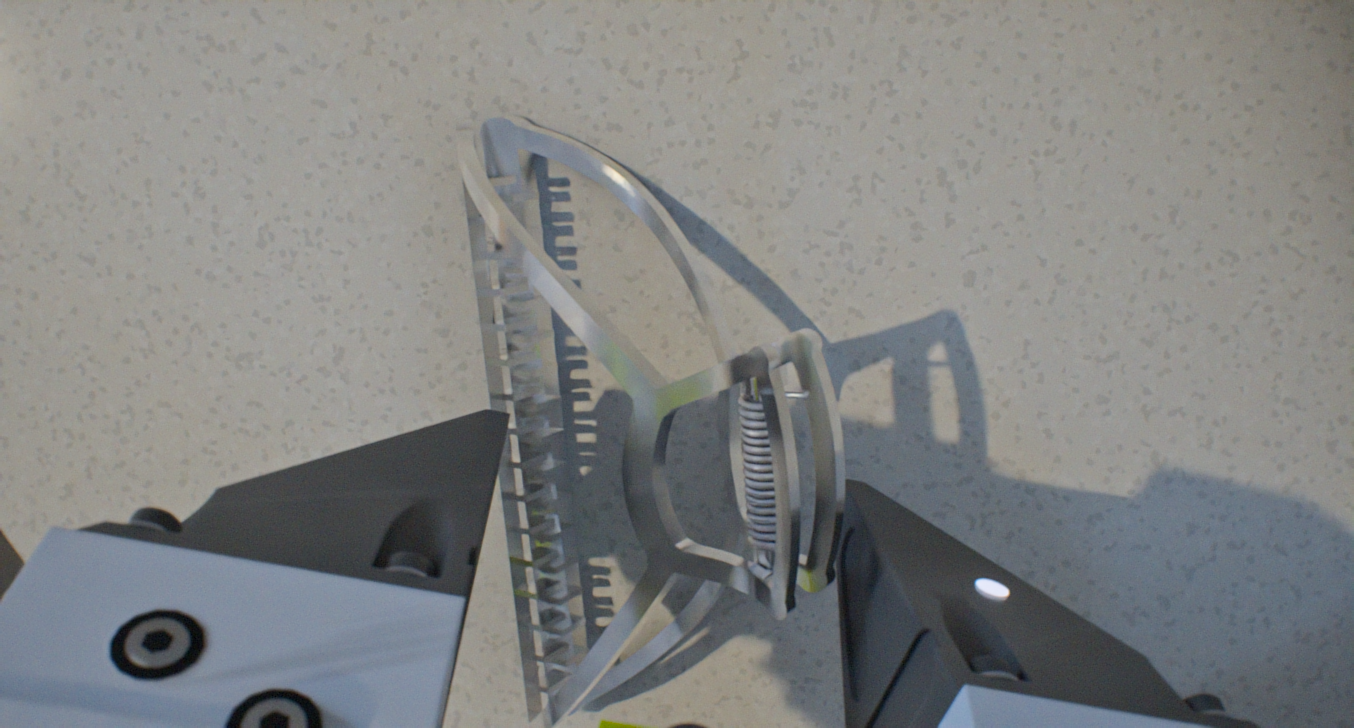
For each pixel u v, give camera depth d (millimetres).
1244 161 193
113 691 102
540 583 202
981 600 153
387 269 201
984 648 145
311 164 197
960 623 148
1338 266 196
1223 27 188
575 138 195
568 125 195
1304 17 188
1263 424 202
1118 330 199
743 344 202
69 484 211
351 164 197
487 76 193
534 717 202
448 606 118
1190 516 206
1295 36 188
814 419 167
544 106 194
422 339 203
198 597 112
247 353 205
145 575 113
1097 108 192
